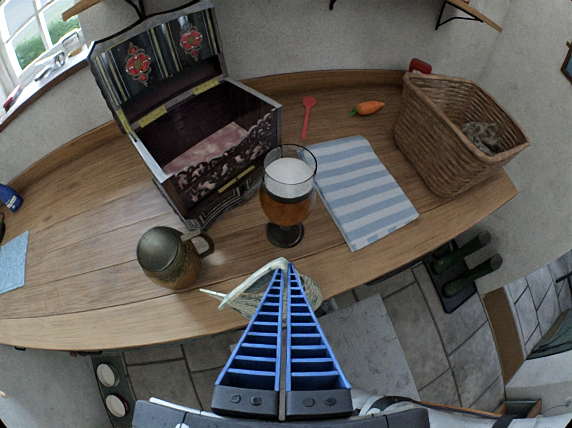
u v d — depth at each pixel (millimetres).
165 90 414
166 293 393
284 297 218
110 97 304
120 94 308
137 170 538
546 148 582
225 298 194
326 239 463
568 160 453
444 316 1176
